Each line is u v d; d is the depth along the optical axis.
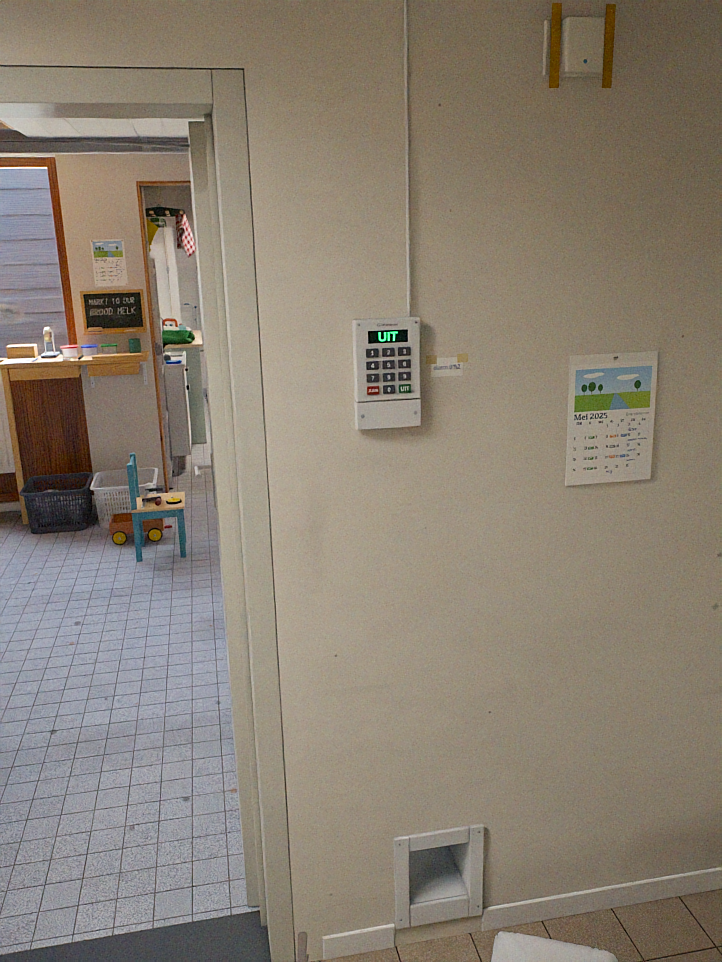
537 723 2.105
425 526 1.904
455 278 1.767
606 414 1.909
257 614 1.881
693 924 2.248
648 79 1.736
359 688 1.981
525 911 2.248
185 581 4.583
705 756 2.236
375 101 1.645
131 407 5.856
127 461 5.949
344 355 1.765
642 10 1.697
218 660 3.713
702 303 1.891
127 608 4.264
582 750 2.153
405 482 1.867
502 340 1.823
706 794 2.271
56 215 5.462
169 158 5.484
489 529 1.937
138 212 5.534
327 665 1.949
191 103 1.583
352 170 1.670
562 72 1.671
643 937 2.210
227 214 1.647
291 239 1.682
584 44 1.649
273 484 1.809
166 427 6.162
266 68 1.592
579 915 2.285
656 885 2.313
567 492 1.951
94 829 2.667
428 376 1.812
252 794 2.161
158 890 2.410
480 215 1.743
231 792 2.826
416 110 1.664
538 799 2.167
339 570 1.892
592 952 2.036
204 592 4.433
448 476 1.883
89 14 1.513
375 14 1.604
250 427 1.767
